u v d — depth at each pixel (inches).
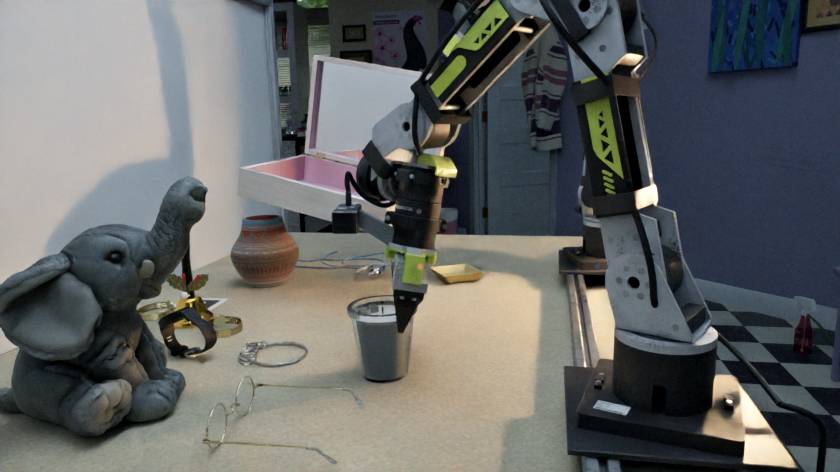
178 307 39.34
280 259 46.77
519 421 26.11
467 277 47.87
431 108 27.25
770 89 121.61
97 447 24.83
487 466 22.82
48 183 38.35
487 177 201.88
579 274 45.13
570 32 22.53
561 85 162.67
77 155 40.66
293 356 33.90
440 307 41.99
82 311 25.01
